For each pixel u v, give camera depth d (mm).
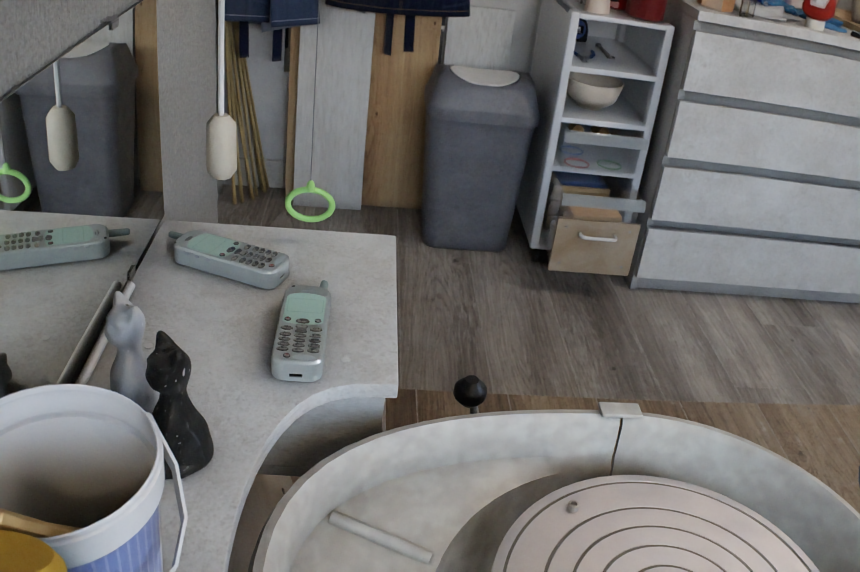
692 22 1713
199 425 577
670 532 643
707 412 1627
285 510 599
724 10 1715
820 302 2117
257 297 812
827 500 668
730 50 1718
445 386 1621
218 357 717
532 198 2085
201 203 1216
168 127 967
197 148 1152
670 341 1859
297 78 2139
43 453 474
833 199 1926
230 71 2108
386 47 2084
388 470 698
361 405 755
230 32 2085
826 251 2006
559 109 1872
